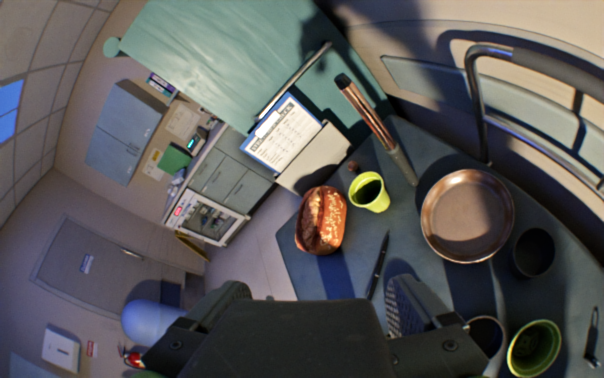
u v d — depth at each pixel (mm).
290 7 537
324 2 590
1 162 468
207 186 1997
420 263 399
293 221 753
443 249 368
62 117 1338
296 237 595
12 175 667
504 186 308
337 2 542
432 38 393
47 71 711
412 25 404
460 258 330
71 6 520
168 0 394
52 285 865
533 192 435
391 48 579
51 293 812
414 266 405
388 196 518
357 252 522
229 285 98
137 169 2141
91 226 1690
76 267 1226
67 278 1062
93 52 1221
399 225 477
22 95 516
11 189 677
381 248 482
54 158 1490
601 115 94
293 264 652
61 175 1605
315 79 710
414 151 539
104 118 1430
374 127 346
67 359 519
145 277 1897
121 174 1789
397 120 632
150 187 2331
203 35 504
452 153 453
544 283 190
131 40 415
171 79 541
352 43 746
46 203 1233
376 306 416
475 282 298
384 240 487
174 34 467
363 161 657
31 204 1021
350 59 704
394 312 92
